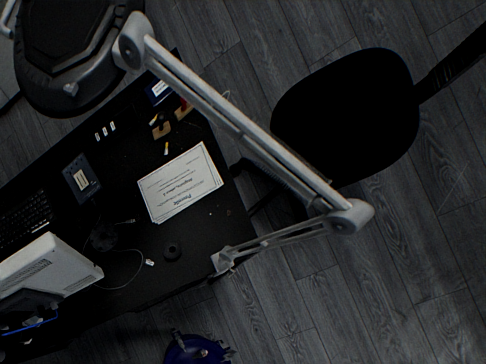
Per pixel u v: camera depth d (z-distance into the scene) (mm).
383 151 773
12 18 1233
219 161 695
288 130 843
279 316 1300
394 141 762
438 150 1043
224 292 1373
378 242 1139
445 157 1038
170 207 749
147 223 778
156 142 742
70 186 819
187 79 273
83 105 341
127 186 785
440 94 1022
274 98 1201
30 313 689
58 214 874
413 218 1092
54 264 480
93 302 869
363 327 1192
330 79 793
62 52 317
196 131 705
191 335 1283
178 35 1301
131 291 820
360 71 768
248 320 1350
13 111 1663
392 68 746
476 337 1071
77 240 862
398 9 1033
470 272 1054
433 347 1119
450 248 1065
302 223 353
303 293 1255
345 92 784
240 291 1346
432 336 1116
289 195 1148
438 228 1070
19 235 915
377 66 755
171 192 743
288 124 841
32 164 884
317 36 1125
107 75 320
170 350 1139
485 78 978
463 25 981
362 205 275
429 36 1013
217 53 1255
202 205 722
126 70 311
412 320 1132
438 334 1109
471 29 975
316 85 806
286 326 1295
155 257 782
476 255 1042
